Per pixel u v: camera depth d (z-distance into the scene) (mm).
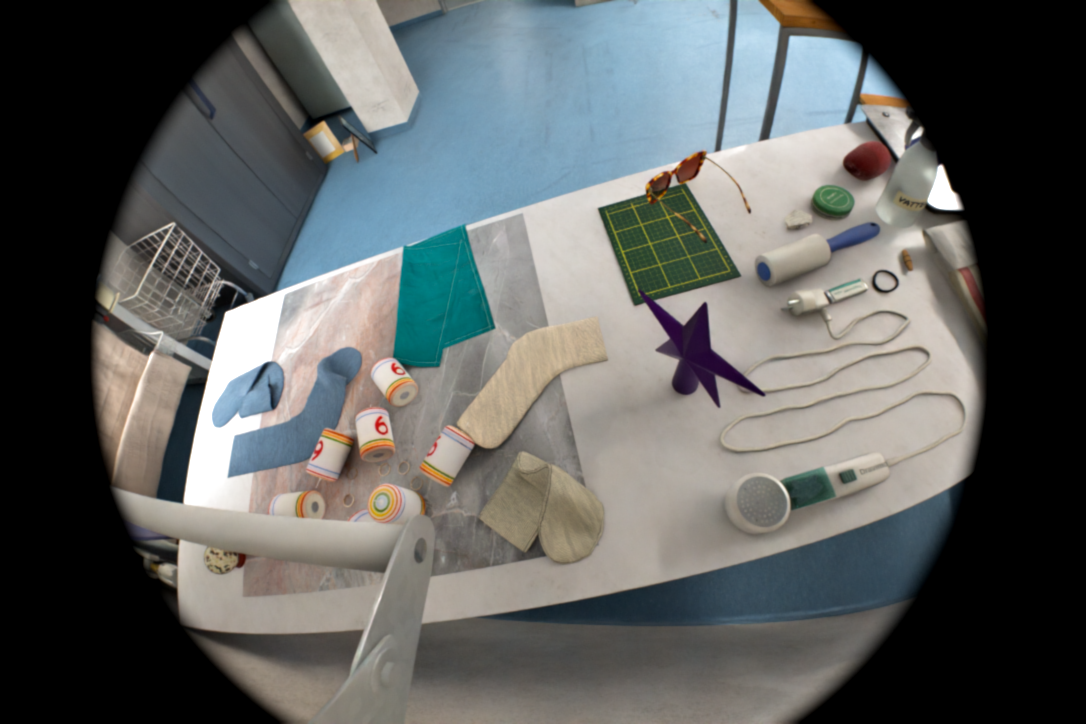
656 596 1139
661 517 477
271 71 2812
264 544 249
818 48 2249
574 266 692
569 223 743
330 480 574
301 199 2485
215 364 805
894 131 638
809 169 677
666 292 621
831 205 604
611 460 523
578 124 2313
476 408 596
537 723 410
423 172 2446
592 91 2462
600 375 584
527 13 3410
